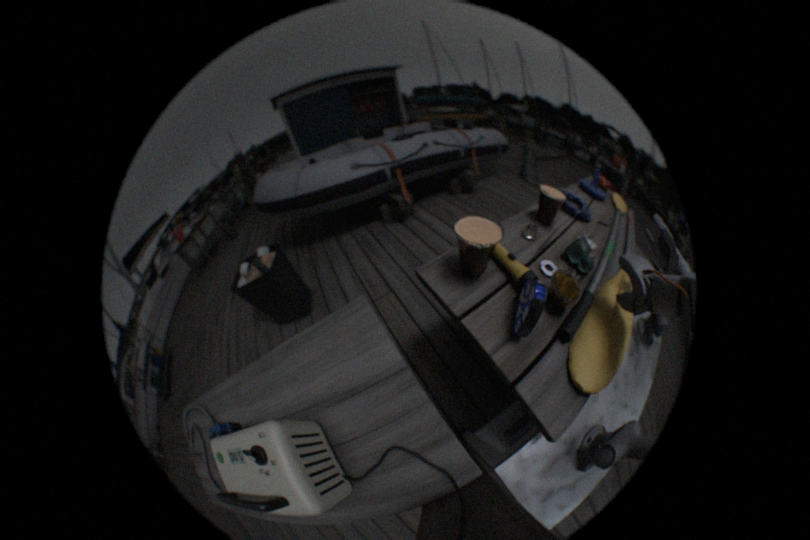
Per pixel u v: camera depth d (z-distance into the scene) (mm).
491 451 300
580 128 29550
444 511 132
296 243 1822
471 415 729
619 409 149
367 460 247
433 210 1677
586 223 422
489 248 290
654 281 78
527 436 252
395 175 1214
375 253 1461
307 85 1648
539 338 280
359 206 1980
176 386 974
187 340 1398
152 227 1847
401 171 1208
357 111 3047
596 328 231
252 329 1263
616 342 185
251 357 1109
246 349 1158
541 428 197
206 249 2435
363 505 183
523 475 180
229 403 328
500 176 2002
